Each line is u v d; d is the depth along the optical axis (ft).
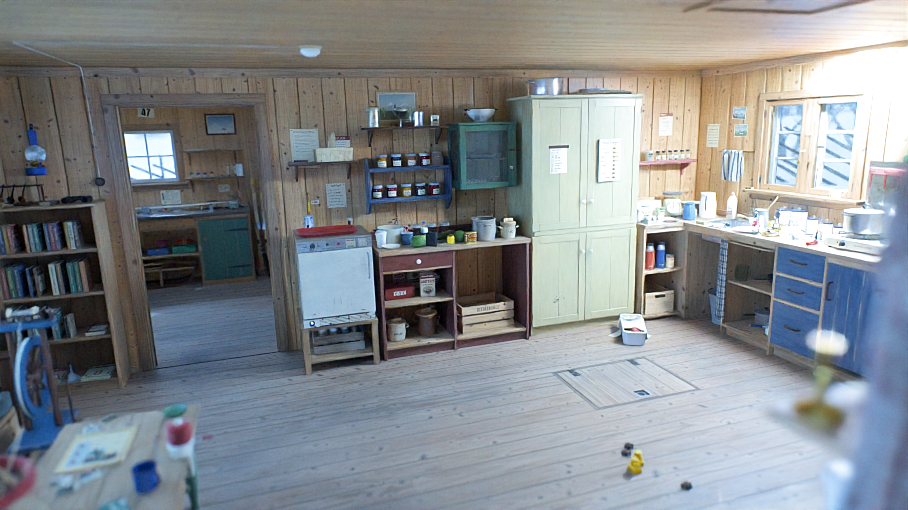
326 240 13.446
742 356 14.442
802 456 10.127
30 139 12.906
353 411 12.170
